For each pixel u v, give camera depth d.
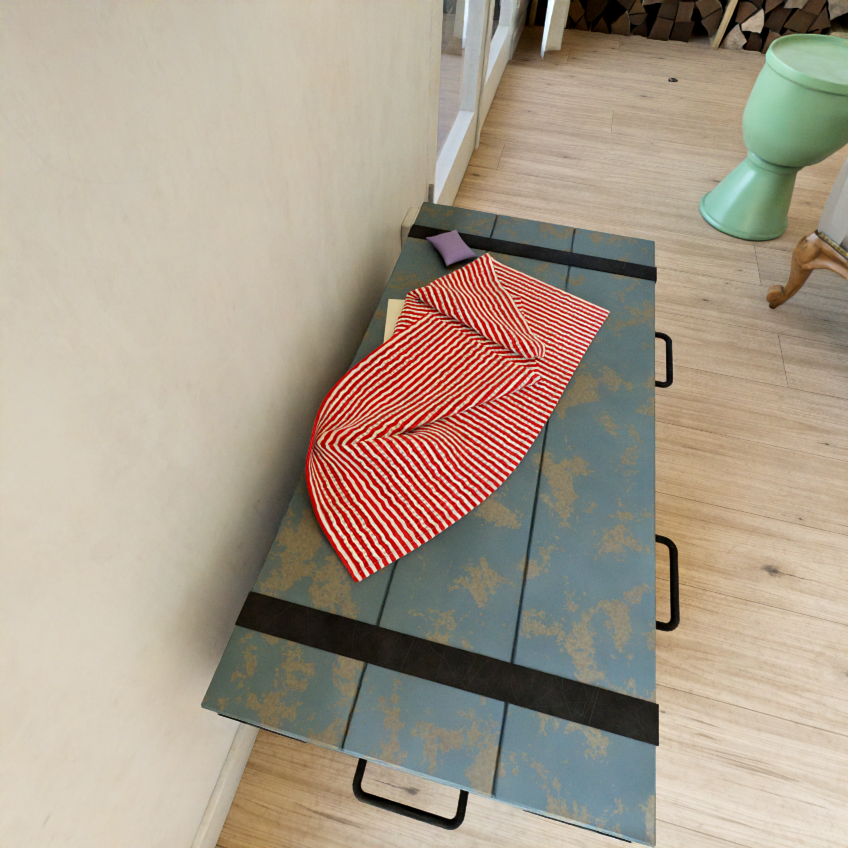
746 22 2.361
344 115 0.660
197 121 0.391
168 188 0.376
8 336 0.281
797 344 1.365
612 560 0.552
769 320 1.414
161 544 0.469
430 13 0.940
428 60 0.998
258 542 0.693
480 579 0.537
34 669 0.352
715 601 0.977
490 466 0.611
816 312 1.437
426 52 0.971
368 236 0.871
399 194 1.006
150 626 0.481
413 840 0.767
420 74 0.964
